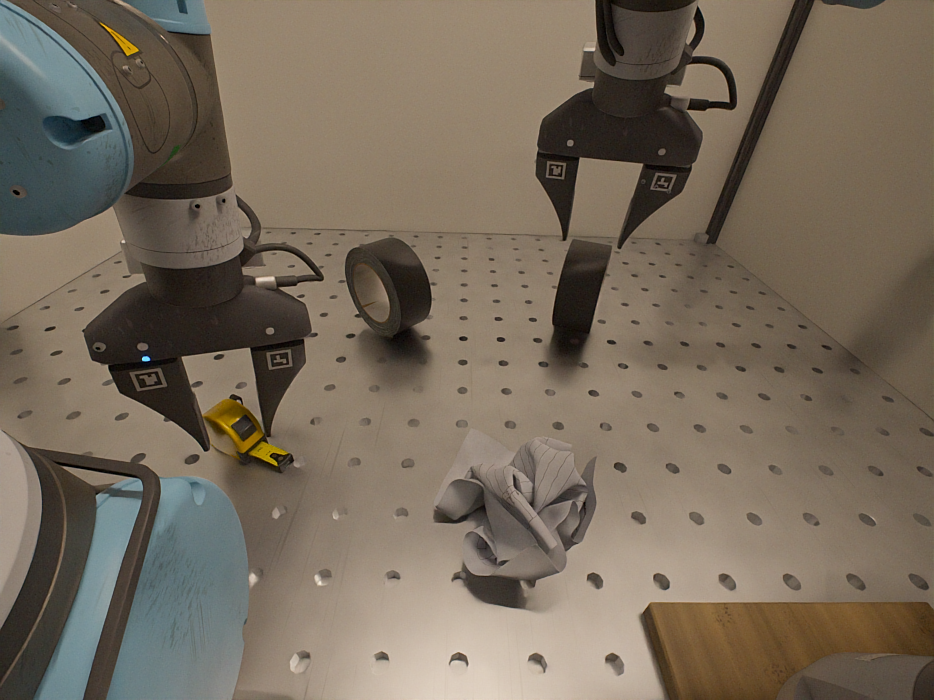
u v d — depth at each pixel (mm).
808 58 622
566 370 498
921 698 167
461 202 816
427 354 515
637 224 424
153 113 147
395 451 391
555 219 837
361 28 648
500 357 515
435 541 321
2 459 87
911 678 178
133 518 107
